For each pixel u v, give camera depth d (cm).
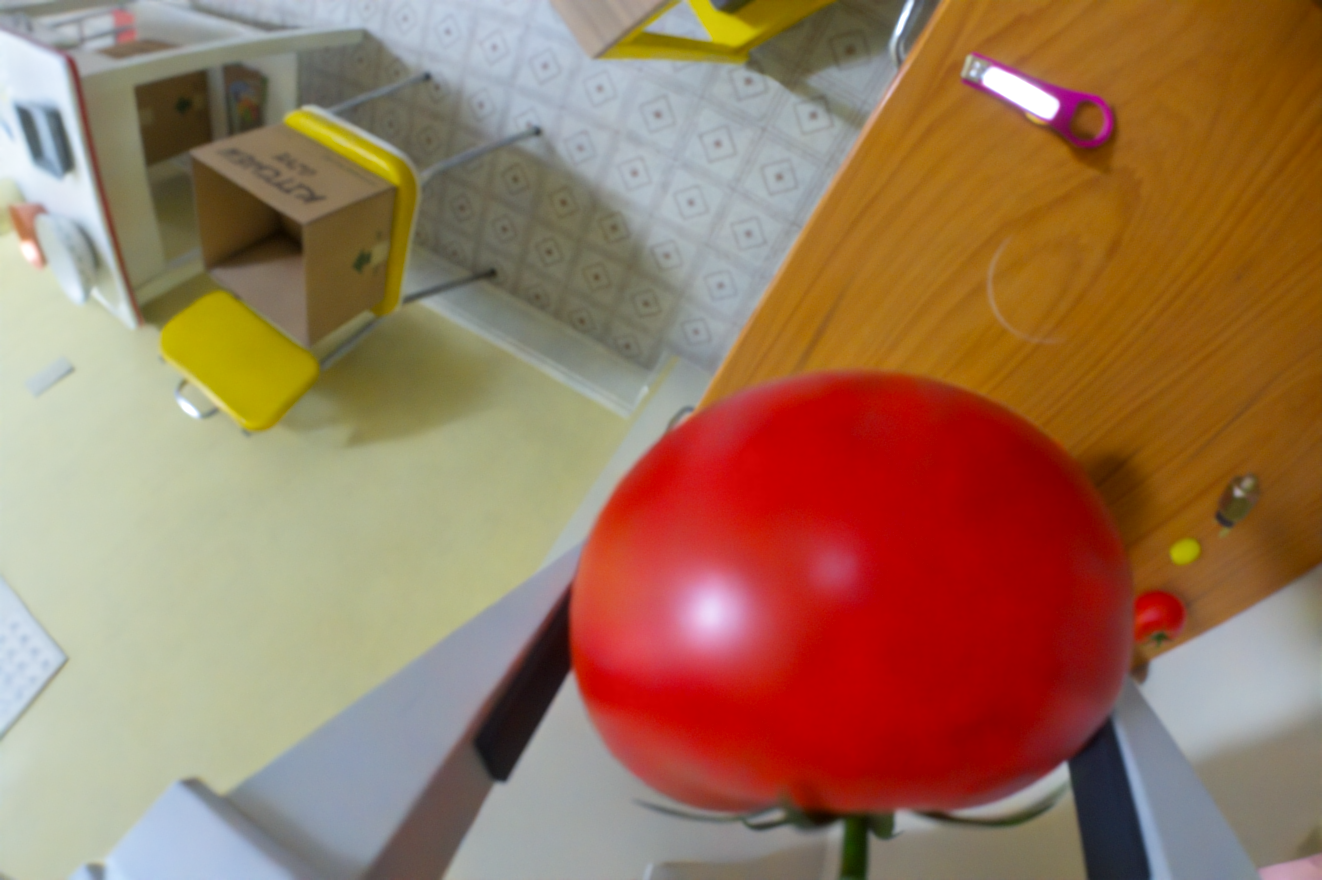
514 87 105.7
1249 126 16.5
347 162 79.8
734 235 115.7
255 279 87.6
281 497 86.9
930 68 22.2
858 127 91.6
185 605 67.4
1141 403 28.9
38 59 42.5
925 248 28.7
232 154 67.4
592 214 122.8
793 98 91.9
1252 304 21.8
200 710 59.8
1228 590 34.4
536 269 138.4
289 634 73.9
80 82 47.0
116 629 58.8
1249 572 32.5
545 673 5.2
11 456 60.6
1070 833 40.6
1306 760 23.1
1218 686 34.4
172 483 77.2
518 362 134.6
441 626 86.9
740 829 73.5
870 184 27.5
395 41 103.1
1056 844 41.2
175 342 79.9
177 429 83.3
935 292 30.2
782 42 85.1
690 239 119.7
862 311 32.8
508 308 143.7
